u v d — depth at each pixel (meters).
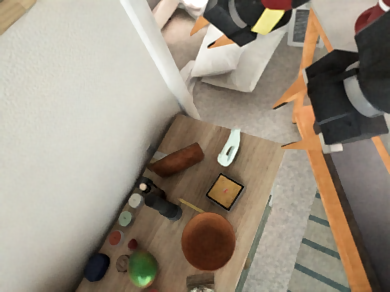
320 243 1.142
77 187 0.493
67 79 0.405
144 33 0.513
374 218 0.922
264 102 1.613
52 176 0.435
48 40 0.360
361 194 0.973
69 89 0.414
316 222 1.188
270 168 0.571
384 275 0.835
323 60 0.285
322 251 1.124
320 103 0.272
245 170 0.585
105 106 0.495
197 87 1.841
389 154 0.526
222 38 0.530
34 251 0.448
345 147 1.079
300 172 1.330
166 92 0.674
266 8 0.370
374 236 0.895
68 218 0.496
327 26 0.737
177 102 0.739
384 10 0.607
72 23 0.384
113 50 0.471
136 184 0.678
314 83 0.277
